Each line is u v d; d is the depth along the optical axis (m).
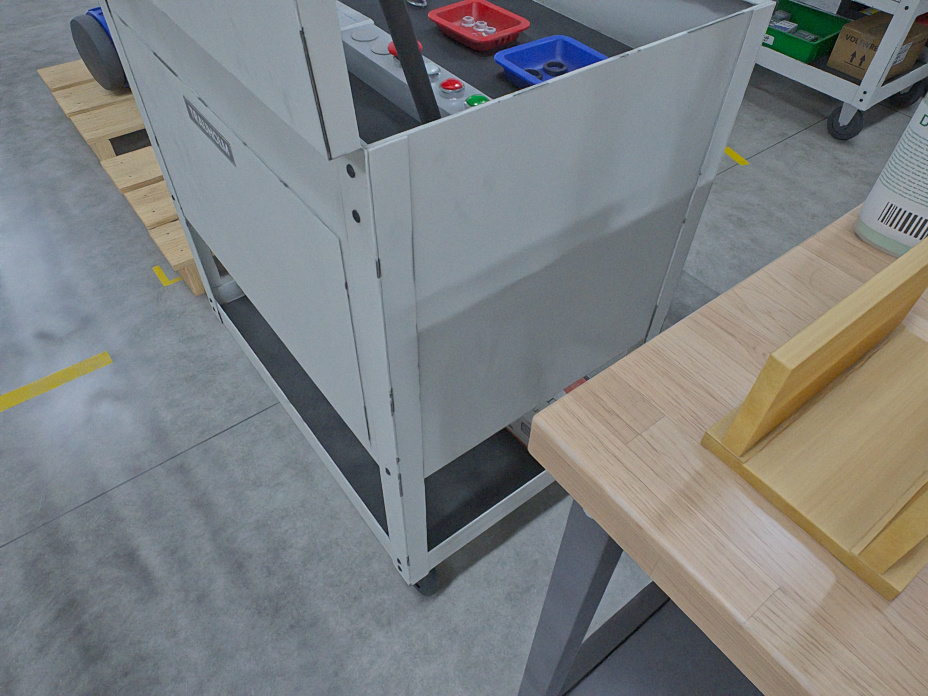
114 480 1.393
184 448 1.451
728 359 0.484
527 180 0.643
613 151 0.705
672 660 0.983
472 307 0.717
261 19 0.451
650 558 0.402
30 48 2.788
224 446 1.457
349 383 0.832
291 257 0.790
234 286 1.520
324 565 1.277
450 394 0.802
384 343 0.655
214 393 1.557
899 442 0.422
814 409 0.439
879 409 0.440
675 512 0.398
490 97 0.783
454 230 0.620
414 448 0.822
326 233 0.649
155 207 1.841
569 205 0.715
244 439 1.470
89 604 1.216
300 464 1.430
